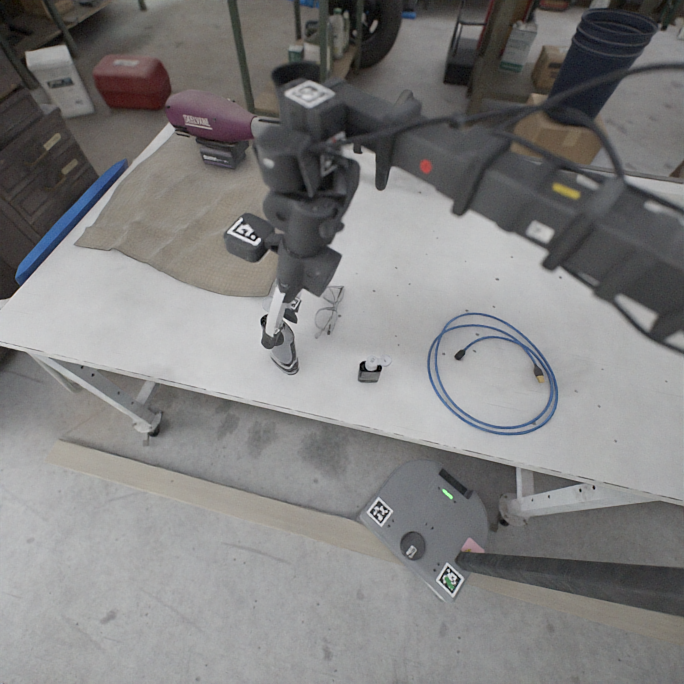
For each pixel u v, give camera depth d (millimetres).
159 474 1274
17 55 2631
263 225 418
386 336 745
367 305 786
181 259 823
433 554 1027
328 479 1313
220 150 991
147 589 1129
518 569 684
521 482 1141
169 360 704
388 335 746
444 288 817
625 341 752
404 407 664
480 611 1118
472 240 902
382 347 731
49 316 752
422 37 3455
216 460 1340
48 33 2846
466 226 929
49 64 2283
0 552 1172
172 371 692
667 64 239
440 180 288
